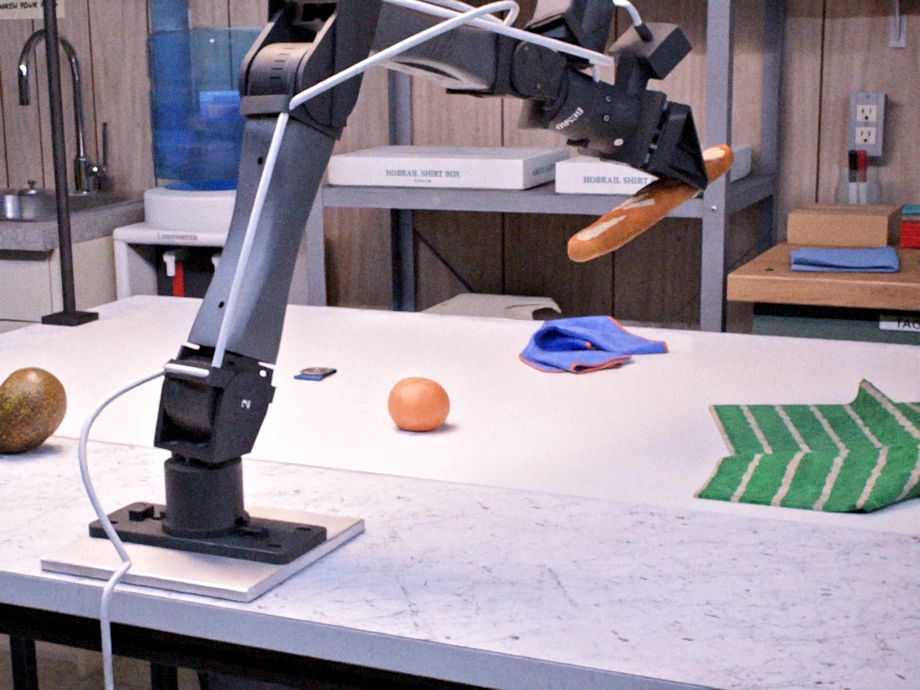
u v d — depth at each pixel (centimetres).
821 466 148.3
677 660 111.6
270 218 133.1
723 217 272.2
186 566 129.9
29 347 221.1
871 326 241.4
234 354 138.9
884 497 141.2
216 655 127.6
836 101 300.0
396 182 302.2
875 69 295.8
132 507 142.2
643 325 325.7
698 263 318.0
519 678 113.6
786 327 247.0
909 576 126.2
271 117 133.8
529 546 135.7
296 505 148.6
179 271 330.5
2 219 326.3
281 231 133.1
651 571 128.9
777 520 140.2
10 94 381.0
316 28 139.3
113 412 184.0
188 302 251.4
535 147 313.9
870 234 267.1
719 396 183.2
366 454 163.9
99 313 245.8
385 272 348.3
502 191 293.0
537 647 114.5
